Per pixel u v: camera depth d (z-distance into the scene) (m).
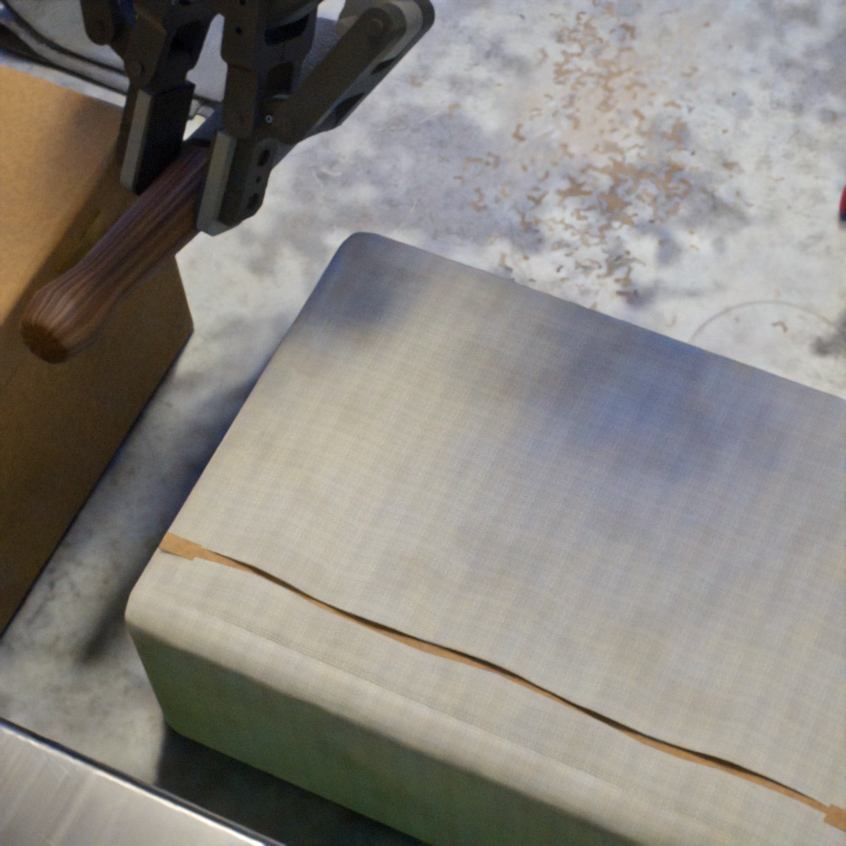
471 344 0.669
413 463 0.646
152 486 0.762
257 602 0.623
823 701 0.597
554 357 0.665
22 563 0.725
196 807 0.580
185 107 0.666
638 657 0.605
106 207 0.687
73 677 0.722
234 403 0.779
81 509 0.758
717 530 0.628
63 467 0.729
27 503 0.712
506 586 0.621
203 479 0.652
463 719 0.601
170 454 0.769
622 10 0.872
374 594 0.621
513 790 0.596
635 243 0.808
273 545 0.632
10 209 0.669
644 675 0.603
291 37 0.632
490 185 0.827
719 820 0.580
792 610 0.611
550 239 0.811
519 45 0.865
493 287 0.682
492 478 0.641
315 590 0.624
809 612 0.611
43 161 0.679
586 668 0.605
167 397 0.782
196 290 0.808
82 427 0.732
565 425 0.651
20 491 0.703
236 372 0.786
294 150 0.842
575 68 0.857
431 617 0.617
